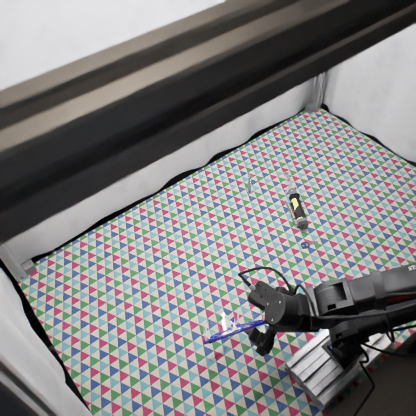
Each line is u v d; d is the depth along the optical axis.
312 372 1.004
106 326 1.138
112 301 1.184
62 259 1.278
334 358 1.017
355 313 0.834
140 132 0.147
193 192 1.430
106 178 0.142
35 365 0.678
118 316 1.155
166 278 1.225
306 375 1.001
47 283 1.228
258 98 0.167
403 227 1.310
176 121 0.150
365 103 1.508
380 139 1.551
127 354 1.088
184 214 1.371
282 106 1.596
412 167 1.468
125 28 1.025
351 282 0.839
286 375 1.042
